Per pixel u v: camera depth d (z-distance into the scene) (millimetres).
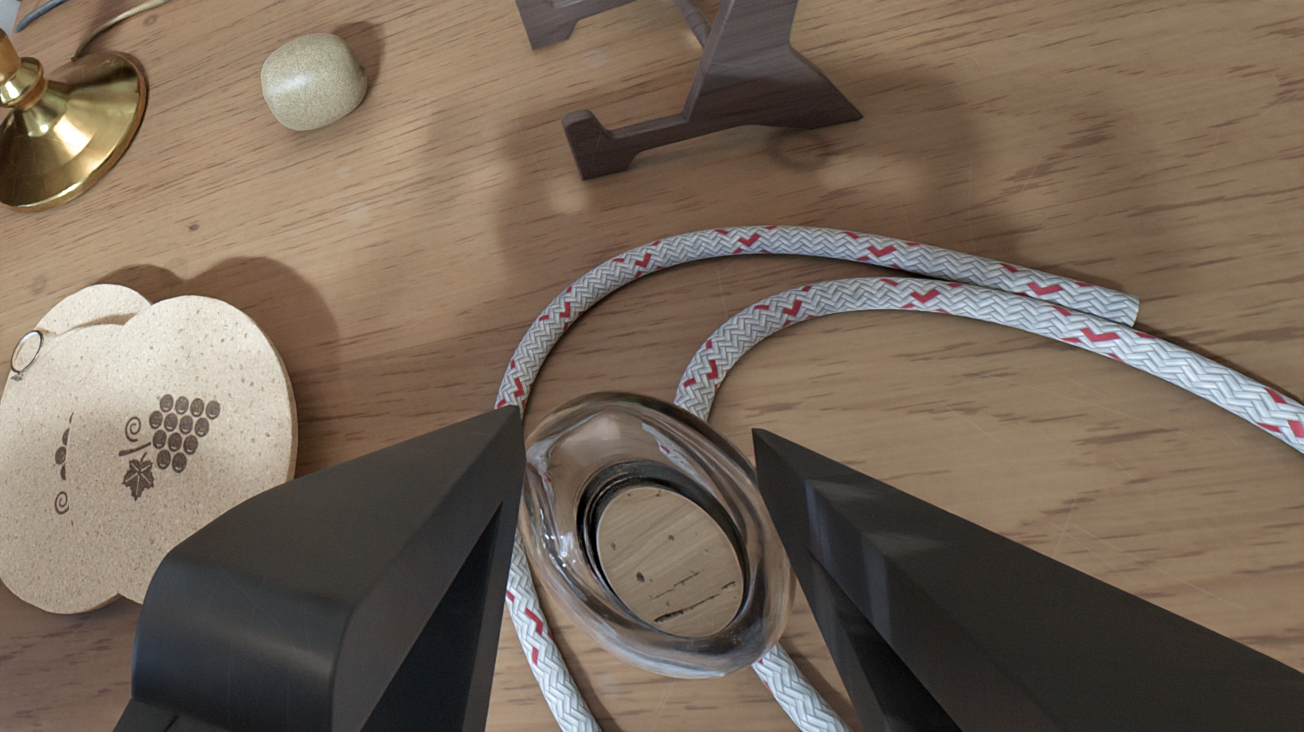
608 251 256
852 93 251
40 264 394
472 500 94
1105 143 210
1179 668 51
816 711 163
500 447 108
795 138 251
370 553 71
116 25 518
